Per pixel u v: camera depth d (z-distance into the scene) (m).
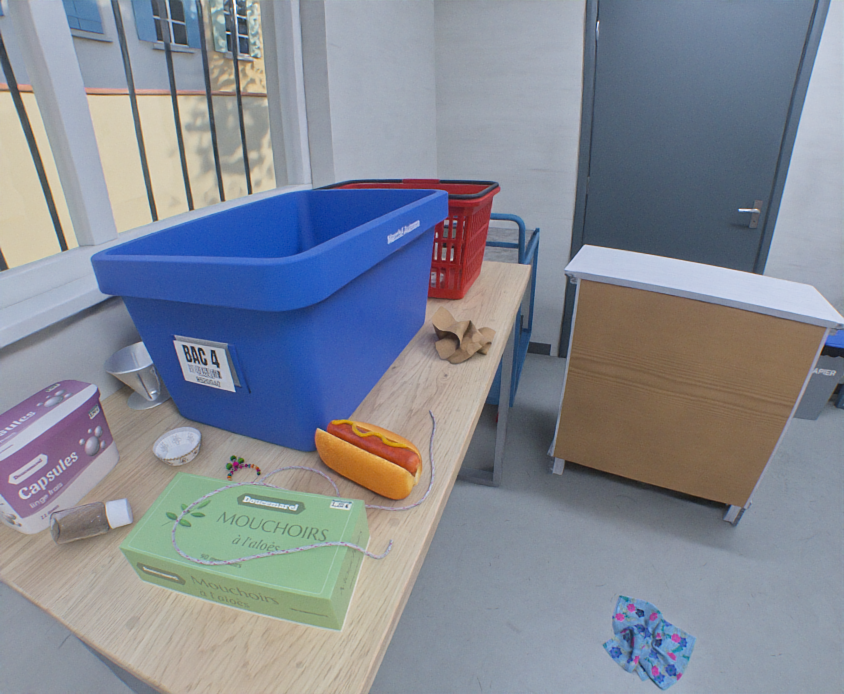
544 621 1.179
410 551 0.433
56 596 0.349
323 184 1.395
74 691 0.626
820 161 1.700
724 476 1.373
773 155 1.769
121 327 0.711
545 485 1.703
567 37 1.839
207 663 0.311
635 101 1.886
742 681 0.938
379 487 0.481
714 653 1.017
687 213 2.051
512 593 1.276
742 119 1.749
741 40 1.594
